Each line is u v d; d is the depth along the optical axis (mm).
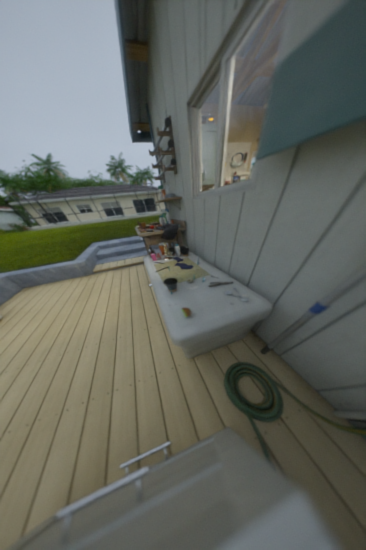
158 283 883
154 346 963
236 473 236
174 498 259
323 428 557
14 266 2169
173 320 586
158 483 336
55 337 1128
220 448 381
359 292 393
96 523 279
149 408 667
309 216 436
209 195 911
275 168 475
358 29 222
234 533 139
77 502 295
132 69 1013
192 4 531
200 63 593
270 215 554
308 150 382
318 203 404
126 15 784
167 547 157
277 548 130
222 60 525
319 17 292
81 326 1211
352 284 356
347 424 560
